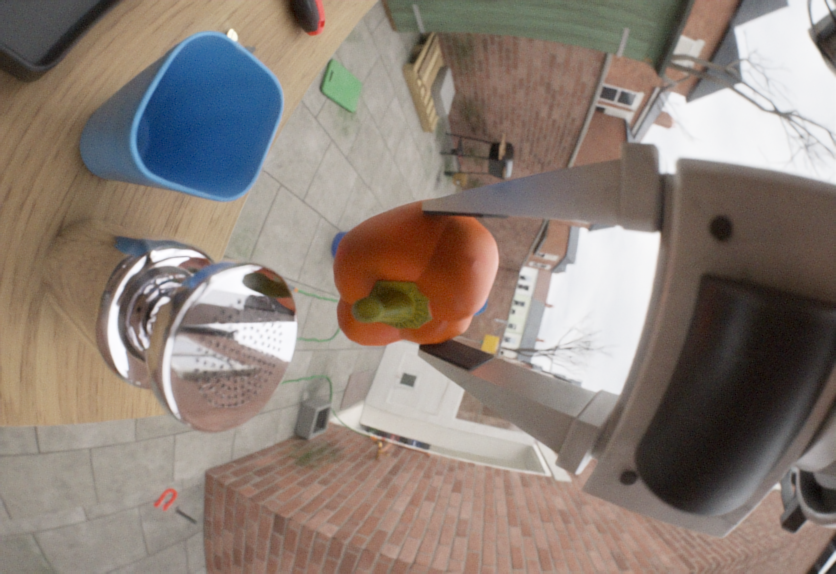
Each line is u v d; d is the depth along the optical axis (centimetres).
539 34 159.6
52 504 36.3
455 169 528.8
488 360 14.8
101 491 61.2
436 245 13.3
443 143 414.5
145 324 8.5
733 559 48.1
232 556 108.8
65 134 8.4
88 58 7.3
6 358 6.8
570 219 9.4
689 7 75.5
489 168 419.8
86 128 8.7
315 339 218.3
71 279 7.8
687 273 5.7
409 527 126.0
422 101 269.5
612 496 7.2
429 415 346.6
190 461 114.1
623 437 7.1
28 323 8.5
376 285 14.0
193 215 19.4
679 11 86.1
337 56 148.4
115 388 14.6
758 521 72.2
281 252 163.7
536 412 11.3
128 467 77.9
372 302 10.8
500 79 300.1
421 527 127.6
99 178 11.6
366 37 165.2
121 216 13.8
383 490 164.1
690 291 5.7
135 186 14.1
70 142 8.9
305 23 19.8
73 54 6.3
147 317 8.6
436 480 192.7
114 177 9.8
